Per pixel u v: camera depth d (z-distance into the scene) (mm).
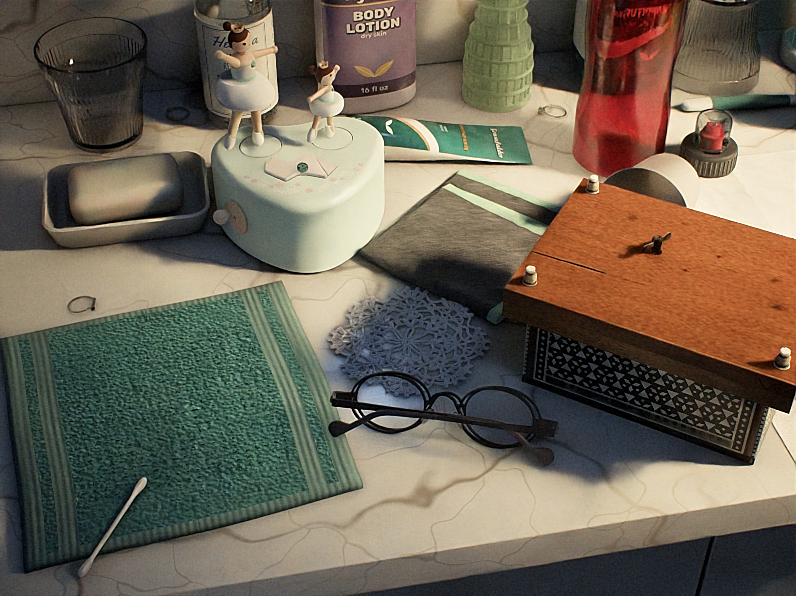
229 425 758
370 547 692
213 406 770
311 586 689
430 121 995
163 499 712
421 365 802
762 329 704
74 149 1001
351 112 1036
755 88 1073
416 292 862
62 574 678
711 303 721
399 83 1030
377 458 743
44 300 856
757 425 717
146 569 680
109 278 874
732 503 716
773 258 753
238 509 706
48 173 934
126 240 900
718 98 1041
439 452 747
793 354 687
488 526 703
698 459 742
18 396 776
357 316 840
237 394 778
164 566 682
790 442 752
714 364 688
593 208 794
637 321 710
